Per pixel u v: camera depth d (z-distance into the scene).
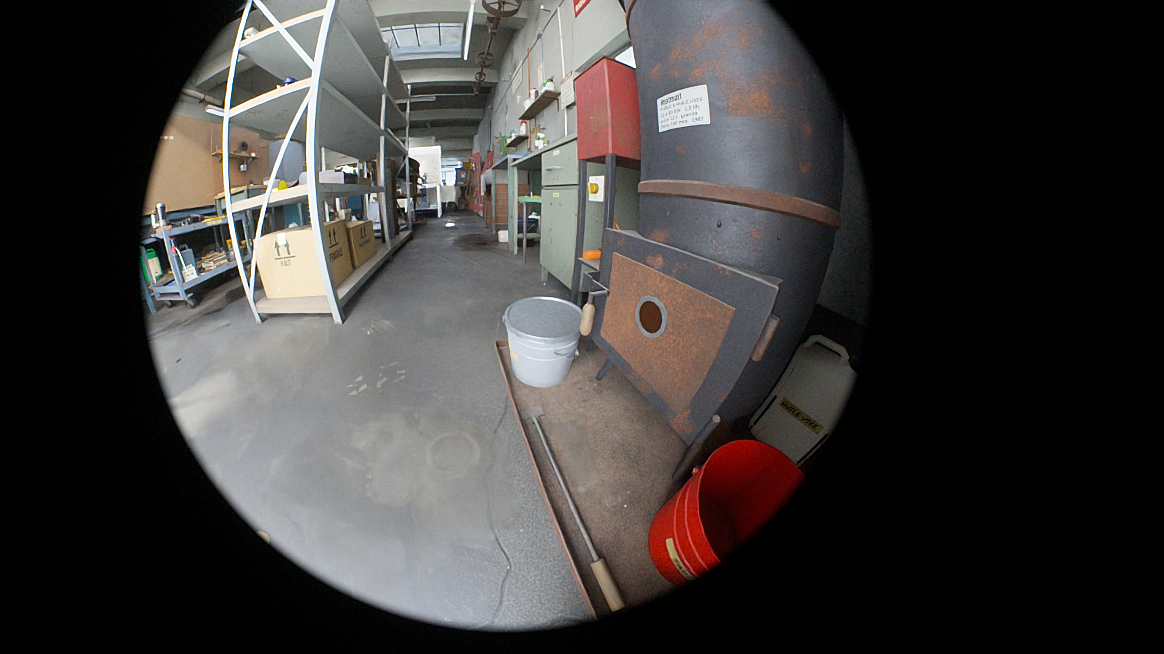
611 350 0.401
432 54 3.375
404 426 0.420
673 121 0.223
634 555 0.132
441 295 1.148
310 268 0.811
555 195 1.003
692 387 0.205
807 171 0.098
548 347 0.505
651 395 0.282
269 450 0.230
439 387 0.561
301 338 0.669
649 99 0.263
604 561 0.131
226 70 1.026
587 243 0.878
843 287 0.182
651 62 0.225
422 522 0.212
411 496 0.258
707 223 0.211
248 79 1.729
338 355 0.626
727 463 0.167
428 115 6.478
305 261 0.795
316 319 0.822
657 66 0.215
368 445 0.347
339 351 0.647
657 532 0.144
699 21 0.121
